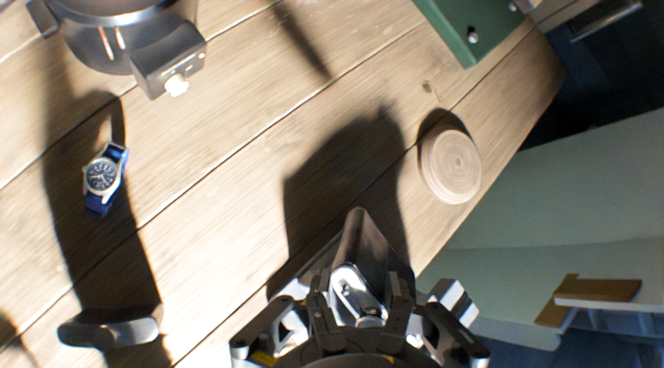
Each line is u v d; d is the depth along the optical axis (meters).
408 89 0.532
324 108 0.475
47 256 0.327
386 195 0.490
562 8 0.671
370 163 0.488
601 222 0.787
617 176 0.765
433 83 0.553
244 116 0.434
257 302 0.408
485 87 0.598
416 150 0.519
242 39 0.446
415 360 0.163
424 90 0.543
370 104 0.502
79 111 0.361
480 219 1.235
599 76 1.747
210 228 0.401
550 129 2.026
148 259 0.370
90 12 0.264
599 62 1.696
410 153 0.515
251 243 0.416
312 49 0.482
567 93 1.988
